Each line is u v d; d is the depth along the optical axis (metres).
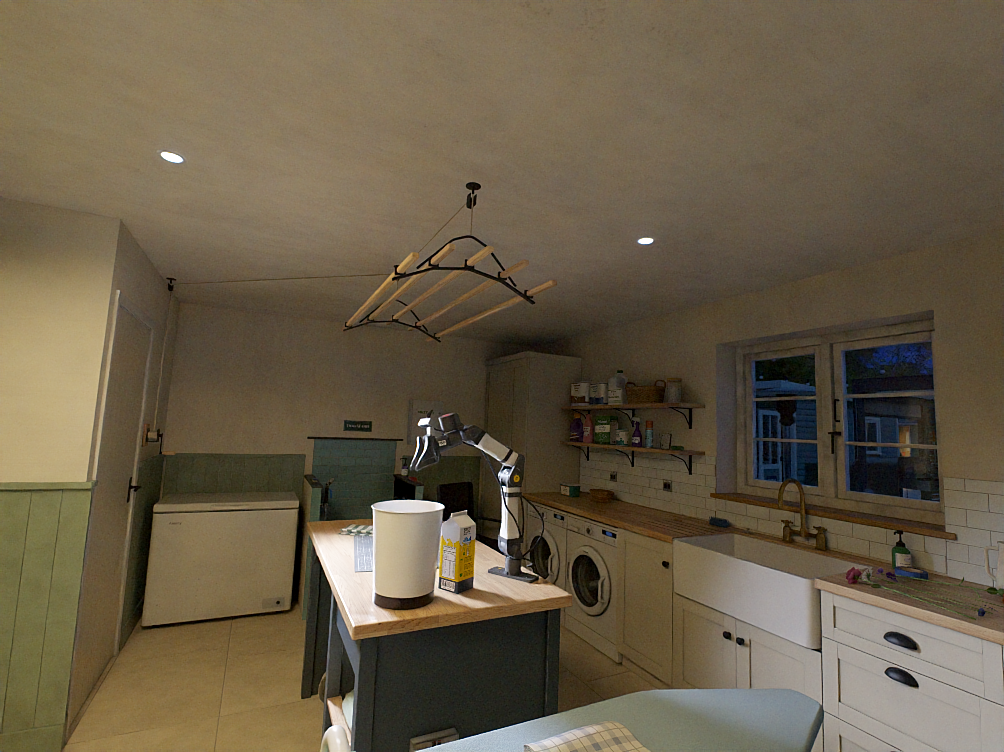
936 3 0.986
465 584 1.675
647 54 1.162
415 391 4.820
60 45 1.199
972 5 0.986
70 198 2.083
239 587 3.479
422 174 1.774
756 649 2.210
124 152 1.695
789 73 1.202
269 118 1.473
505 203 1.980
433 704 1.473
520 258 2.624
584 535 3.465
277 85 1.323
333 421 4.449
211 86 1.336
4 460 2.034
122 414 2.635
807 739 0.967
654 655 2.753
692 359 3.438
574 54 1.172
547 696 1.637
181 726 2.263
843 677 1.878
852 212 1.926
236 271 3.065
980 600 1.750
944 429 2.127
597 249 2.446
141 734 2.191
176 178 1.872
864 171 1.627
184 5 1.070
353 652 1.528
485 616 1.528
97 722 2.259
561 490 4.168
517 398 4.501
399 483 4.478
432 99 1.358
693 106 1.342
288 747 2.155
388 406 4.688
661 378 3.692
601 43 1.135
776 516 2.777
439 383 4.940
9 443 2.046
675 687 2.591
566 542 3.655
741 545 2.817
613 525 3.121
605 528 3.255
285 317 4.335
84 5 1.077
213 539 3.431
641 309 3.615
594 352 4.476
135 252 2.585
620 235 2.258
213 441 4.009
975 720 1.525
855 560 2.303
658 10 1.038
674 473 3.486
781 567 2.592
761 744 0.944
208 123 1.508
